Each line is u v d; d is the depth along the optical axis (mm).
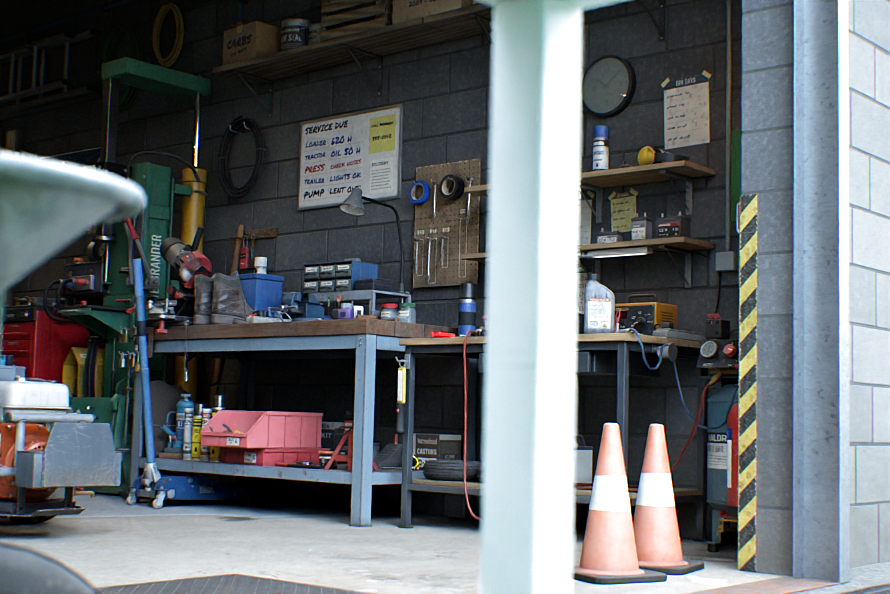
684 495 4972
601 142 5353
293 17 7001
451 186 6116
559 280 780
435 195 6178
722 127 5222
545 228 772
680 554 4041
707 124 5264
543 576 756
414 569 3899
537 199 770
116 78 6872
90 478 4387
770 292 4094
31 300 7358
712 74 5275
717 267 5133
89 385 6888
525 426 762
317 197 6740
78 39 8265
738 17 5217
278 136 6996
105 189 780
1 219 744
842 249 3922
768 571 4016
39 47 8472
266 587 3401
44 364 7133
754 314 4119
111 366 6885
